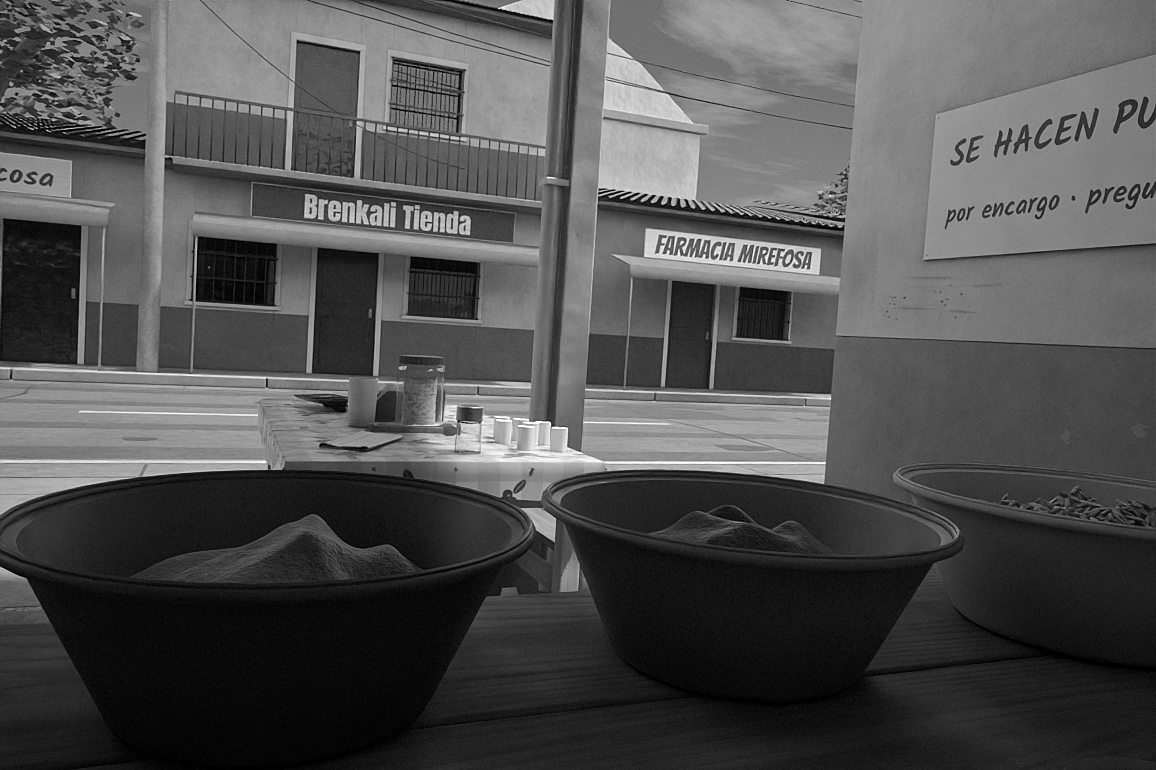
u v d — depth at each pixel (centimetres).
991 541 51.3
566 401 341.5
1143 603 47.6
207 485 46.1
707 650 40.5
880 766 36.3
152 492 43.9
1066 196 309.5
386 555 39.3
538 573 287.7
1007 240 332.1
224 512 46.1
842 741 38.4
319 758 33.3
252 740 31.6
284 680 30.6
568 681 43.0
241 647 29.5
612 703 41.2
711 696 42.4
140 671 30.2
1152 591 47.2
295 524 38.8
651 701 41.9
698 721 39.5
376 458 184.1
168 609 28.6
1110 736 40.7
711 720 39.7
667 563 39.2
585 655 46.6
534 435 219.4
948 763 37.0
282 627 29.4
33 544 35.4
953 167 358.2
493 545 41.7
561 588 202.0
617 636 44.6
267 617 29.1
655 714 40.0
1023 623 51.8
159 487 44.4
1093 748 39.3
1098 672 49.1
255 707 30.9
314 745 32.7
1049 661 50.4
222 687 30.2
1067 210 308.9
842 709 41.9
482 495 45.8
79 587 27.9
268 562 35.4
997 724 41.3
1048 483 67.1
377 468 180.3
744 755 36.5
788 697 41.3
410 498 47.8
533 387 340.6
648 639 42.2
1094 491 65.8
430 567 45.3
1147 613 47.9
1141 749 39.5
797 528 47.4
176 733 31.5
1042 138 319.5
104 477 513.8
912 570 40.1
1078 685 47.0
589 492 53.0
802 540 46.4
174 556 43.6
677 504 56.9
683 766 35.3
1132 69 288.5
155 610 28.7
